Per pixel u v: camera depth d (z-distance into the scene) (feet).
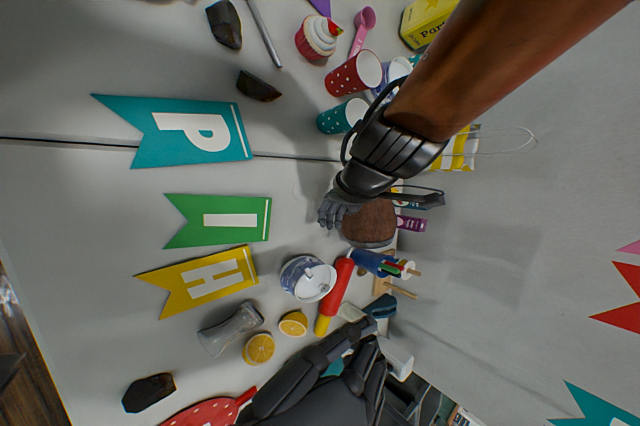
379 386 0.418
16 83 0.649
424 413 3.710
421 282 2.348
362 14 1.389
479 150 1.758
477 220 1.849
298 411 0.306
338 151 1.548
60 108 0.712
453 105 0.395
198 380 1.226
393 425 2.610
